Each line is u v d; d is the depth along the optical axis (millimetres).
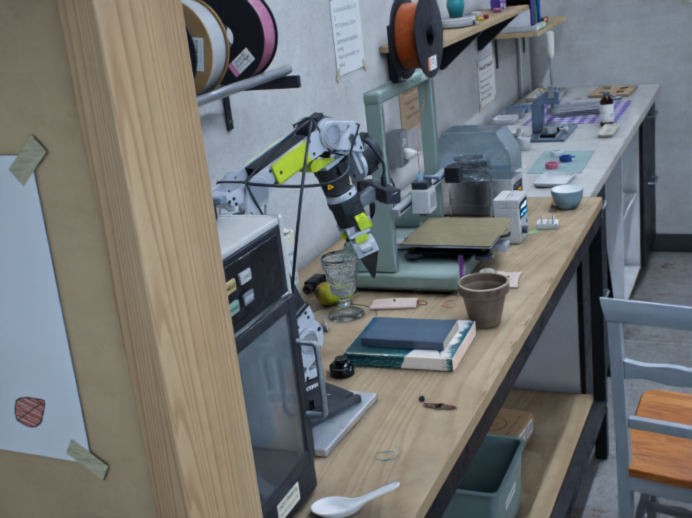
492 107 4384
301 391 1443
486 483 2646
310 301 2368
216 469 850
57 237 779
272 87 2174
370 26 3038
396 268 2330
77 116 730
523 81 4912
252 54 1994
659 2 4702
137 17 727
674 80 4793
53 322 810
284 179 1606
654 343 4026
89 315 793
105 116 711
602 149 3565
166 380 776
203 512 832
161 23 756
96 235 761
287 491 1431
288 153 1606
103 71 698
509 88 4656
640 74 4849
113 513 861
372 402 1792
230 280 1250
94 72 701
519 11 3935
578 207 2880
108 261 756
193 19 1784
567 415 3072
